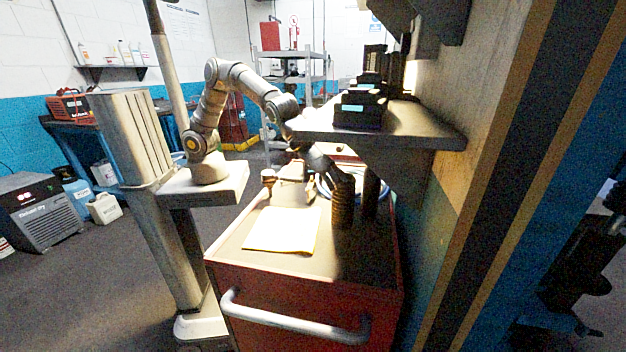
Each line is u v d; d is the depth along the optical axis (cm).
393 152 43.9
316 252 54.9
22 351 112.1
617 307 131.2
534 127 22.5
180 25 325.1
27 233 163.2
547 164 23.8
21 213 159.3
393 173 45.9
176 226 91.9
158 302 137.1
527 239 44.6
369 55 66.5
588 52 19.1
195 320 103.1
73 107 194.5
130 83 265.8
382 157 44.9
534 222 42.7
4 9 167.9
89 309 132.8
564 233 42.4
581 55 19.3
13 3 171.9
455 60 35.4
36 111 191.1
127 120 68.7
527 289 50.0
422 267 42.4
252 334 63.6
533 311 53.1
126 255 172.1
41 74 191.7
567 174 37.7
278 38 168.8
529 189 25.4
